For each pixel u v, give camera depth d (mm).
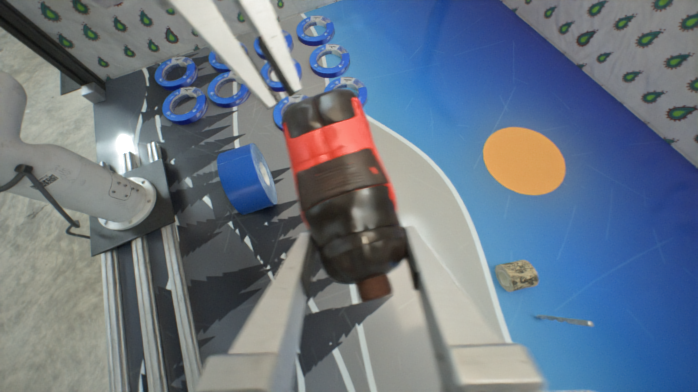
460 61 731
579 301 479
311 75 737
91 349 1287
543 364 444
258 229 564
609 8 595
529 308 478
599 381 431
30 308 1379
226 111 700
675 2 504
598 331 459
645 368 435
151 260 548
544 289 490
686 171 569
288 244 547
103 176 473
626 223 531
